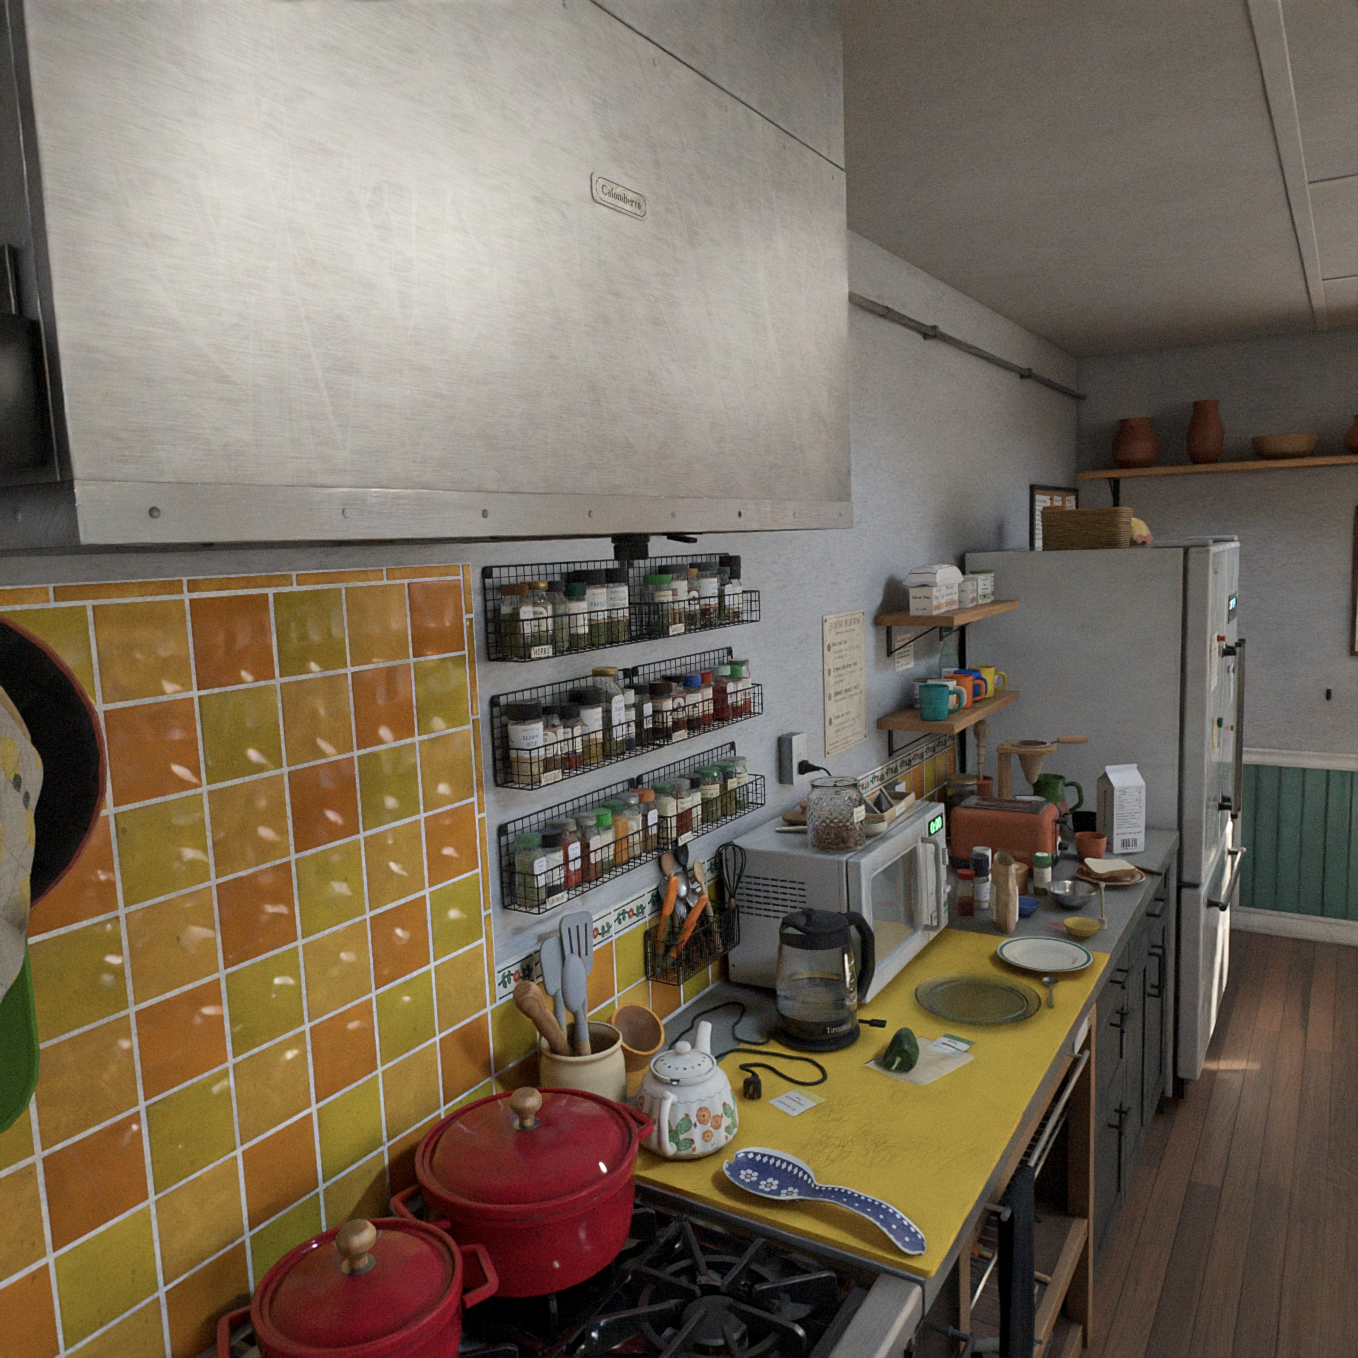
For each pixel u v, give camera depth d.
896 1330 1.276
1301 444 4.380
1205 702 3.248
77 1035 1.127
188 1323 1.248
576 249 0.813
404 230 0.667
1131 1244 2.802
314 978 1.385
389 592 1.470
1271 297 3.789
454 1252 1.228
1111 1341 2.471
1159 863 2.984
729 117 0.999
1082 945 2.418
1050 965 2.287
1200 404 4.592
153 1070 1.201
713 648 2.242
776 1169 1.565
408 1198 1.367
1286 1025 3.982
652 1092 1.628
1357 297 3.843
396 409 0.667
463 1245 1.280
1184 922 3.357
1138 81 1.900
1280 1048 3.811
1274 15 1.660
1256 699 4.786
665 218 0.914
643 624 2.018
